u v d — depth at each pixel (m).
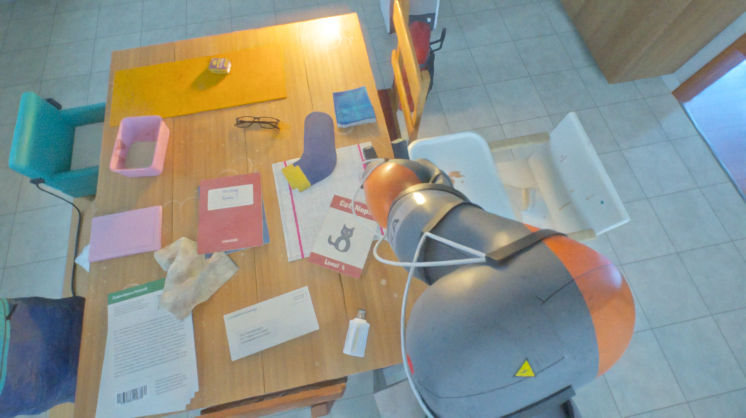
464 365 0.263
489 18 2.241
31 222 1.743
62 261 1.666
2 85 2.077
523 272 0.290
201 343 0.824
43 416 1.422
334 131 1.045
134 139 1.036
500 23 2.223
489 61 2.105
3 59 2.154
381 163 0.676
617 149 1.864
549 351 0.257
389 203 0.600
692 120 1.925
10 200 1.790
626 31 1.767
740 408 1.405
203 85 1.112
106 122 1.066
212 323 0.841
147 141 1.034
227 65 1.114
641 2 1.658
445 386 0.272
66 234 1.717
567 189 1.001
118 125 1.058
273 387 0.787
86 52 2.169
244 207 0.945
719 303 1.559
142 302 0.855
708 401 1.415
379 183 0.613
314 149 1.013
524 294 0.274
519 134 1.907
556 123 1.931
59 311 0.915
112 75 1.136
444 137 1.006
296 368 0.801
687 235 1.680
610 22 1.852
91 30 2.240
